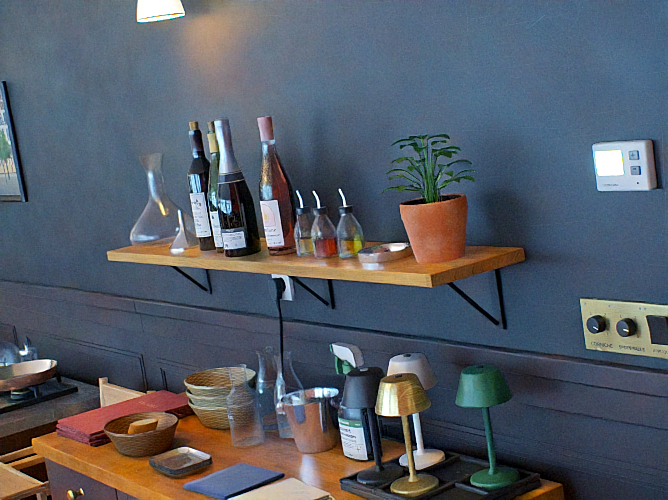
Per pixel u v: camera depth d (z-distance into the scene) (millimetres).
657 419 2163
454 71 2428
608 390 2246
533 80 2257
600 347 2245
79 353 4348
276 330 3147
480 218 2455
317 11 2761
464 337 2573
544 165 2278
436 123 2505
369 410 2473
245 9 3003
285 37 2887
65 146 4073
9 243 4701
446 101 2466
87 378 4335
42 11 4000
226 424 3107
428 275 2232
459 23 2388
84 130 3923
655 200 2081
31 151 4326
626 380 2185
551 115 2238
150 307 3732
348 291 2890
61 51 3942
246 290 3284
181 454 2903
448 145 2489
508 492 2316
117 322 3992
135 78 3558
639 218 2118
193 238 3158
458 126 2452
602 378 2233
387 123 2637
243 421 3115
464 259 2329
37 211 4397
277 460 2790
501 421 2531
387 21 2566
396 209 2674
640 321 2152
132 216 3764
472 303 2416
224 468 2792
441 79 2465
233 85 3122
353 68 2696
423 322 2678
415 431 2549
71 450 3139
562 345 2338
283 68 2920
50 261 4394
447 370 2624
